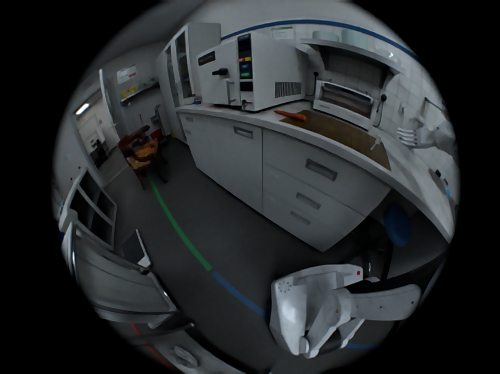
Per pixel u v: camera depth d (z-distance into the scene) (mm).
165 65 1036
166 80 1262
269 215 1022
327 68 579
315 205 636
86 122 1349
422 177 243
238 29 632
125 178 1703
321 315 268
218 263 902
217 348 349
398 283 84
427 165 323
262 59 378
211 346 357
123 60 635
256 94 474
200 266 872
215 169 1196
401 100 321
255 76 413
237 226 1138
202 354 206
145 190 1469
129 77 1055
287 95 645
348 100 576
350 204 468
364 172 356
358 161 331
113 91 923
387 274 526
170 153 2096
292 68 543
